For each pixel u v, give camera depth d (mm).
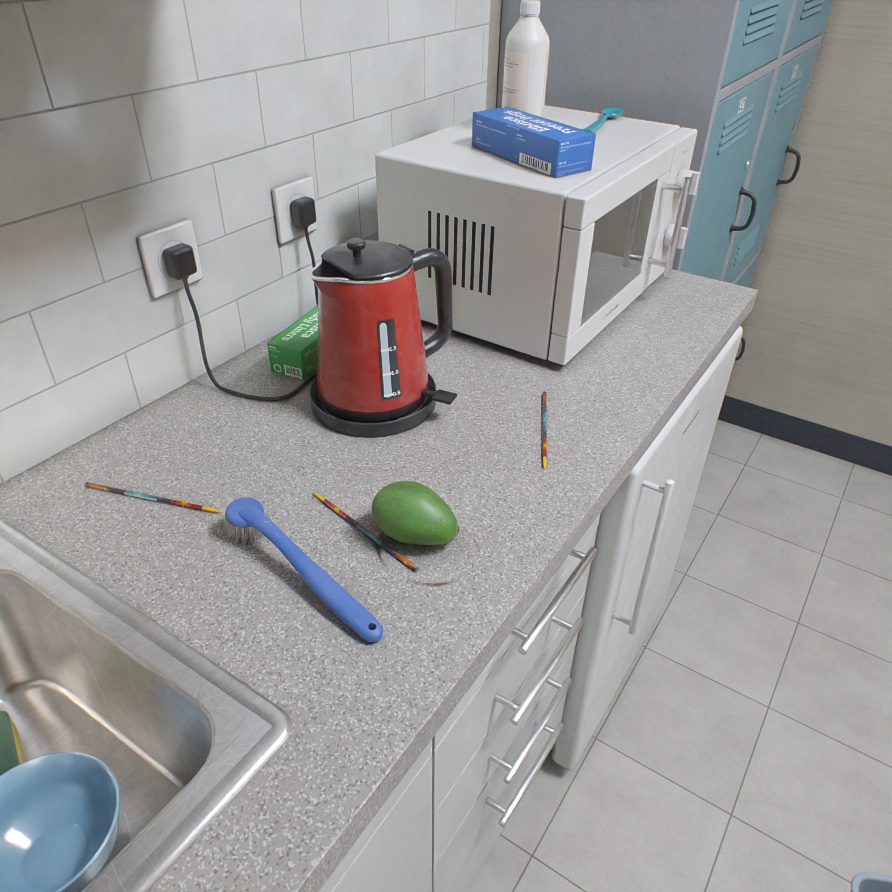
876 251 2103
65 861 700
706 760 1586
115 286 928
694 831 1465
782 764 1582
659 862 1417
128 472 913
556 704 1107
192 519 846
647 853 1429
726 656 1806
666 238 1316
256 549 808
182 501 863
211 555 800
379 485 900
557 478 916
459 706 840
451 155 1109
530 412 1034
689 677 1755
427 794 853
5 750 762
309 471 920
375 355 927
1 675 837
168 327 1019
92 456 938
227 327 1111
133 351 984
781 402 2485
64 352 901
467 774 973
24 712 833
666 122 1367
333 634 716
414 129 1328
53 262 850
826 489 2332
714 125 1355
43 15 754
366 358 928
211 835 561
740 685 1740
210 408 1030
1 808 707
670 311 1298
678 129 1265
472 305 1152
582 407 1046
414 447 963
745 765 1579
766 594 1971
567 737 1457
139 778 772
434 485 901
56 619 765
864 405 2337
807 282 2248
